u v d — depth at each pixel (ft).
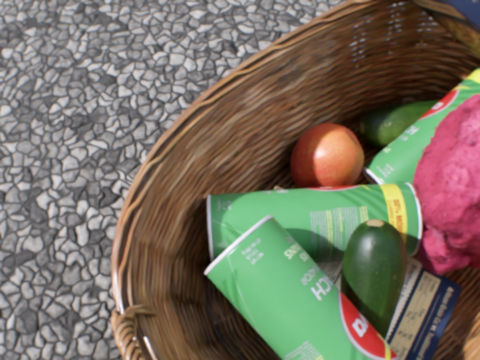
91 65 2.014
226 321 1.652
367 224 1.245
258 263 1.141
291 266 1.152
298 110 1.617
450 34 1.706
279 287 1.135
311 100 1.639
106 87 1.978
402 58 1.750
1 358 1.612
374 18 1.537
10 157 1.863
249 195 1.411
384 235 1.212
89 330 1.658
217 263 1.168
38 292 1.694
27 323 1.656
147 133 1.910
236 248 1.146
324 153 1.569
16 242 1.750
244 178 1.643
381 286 1.230
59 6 2.129
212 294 1.670
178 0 2.148
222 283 1.187
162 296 1.309
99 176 1.845
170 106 1.954
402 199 1.378
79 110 1.939
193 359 1.283
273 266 1.142
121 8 2.126
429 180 1.217
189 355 1.288
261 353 1.625
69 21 2.097
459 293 1.539
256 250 1.145
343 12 1.430
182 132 1.254
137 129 1.915
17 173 1.841
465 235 1.218
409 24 1.629
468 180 1.124
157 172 1.213
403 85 1.873
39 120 1.920
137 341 1.071
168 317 1.284
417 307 1.512
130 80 1.991
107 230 1.777
